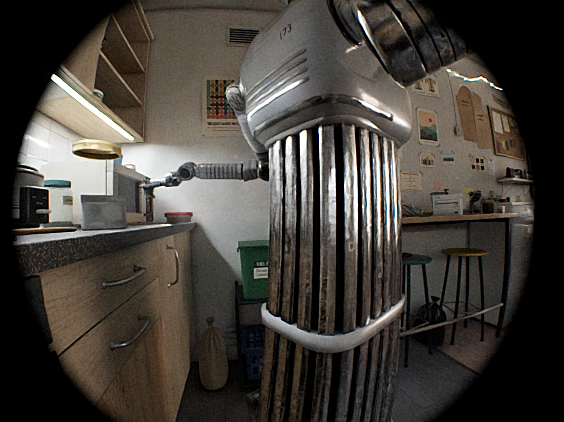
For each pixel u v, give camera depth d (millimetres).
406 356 1231
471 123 1768
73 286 347
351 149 409
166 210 1372
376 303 443
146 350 629
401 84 174
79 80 659
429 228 1679
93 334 386
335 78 358
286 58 399
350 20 353
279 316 480
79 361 327
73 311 338
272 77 433
